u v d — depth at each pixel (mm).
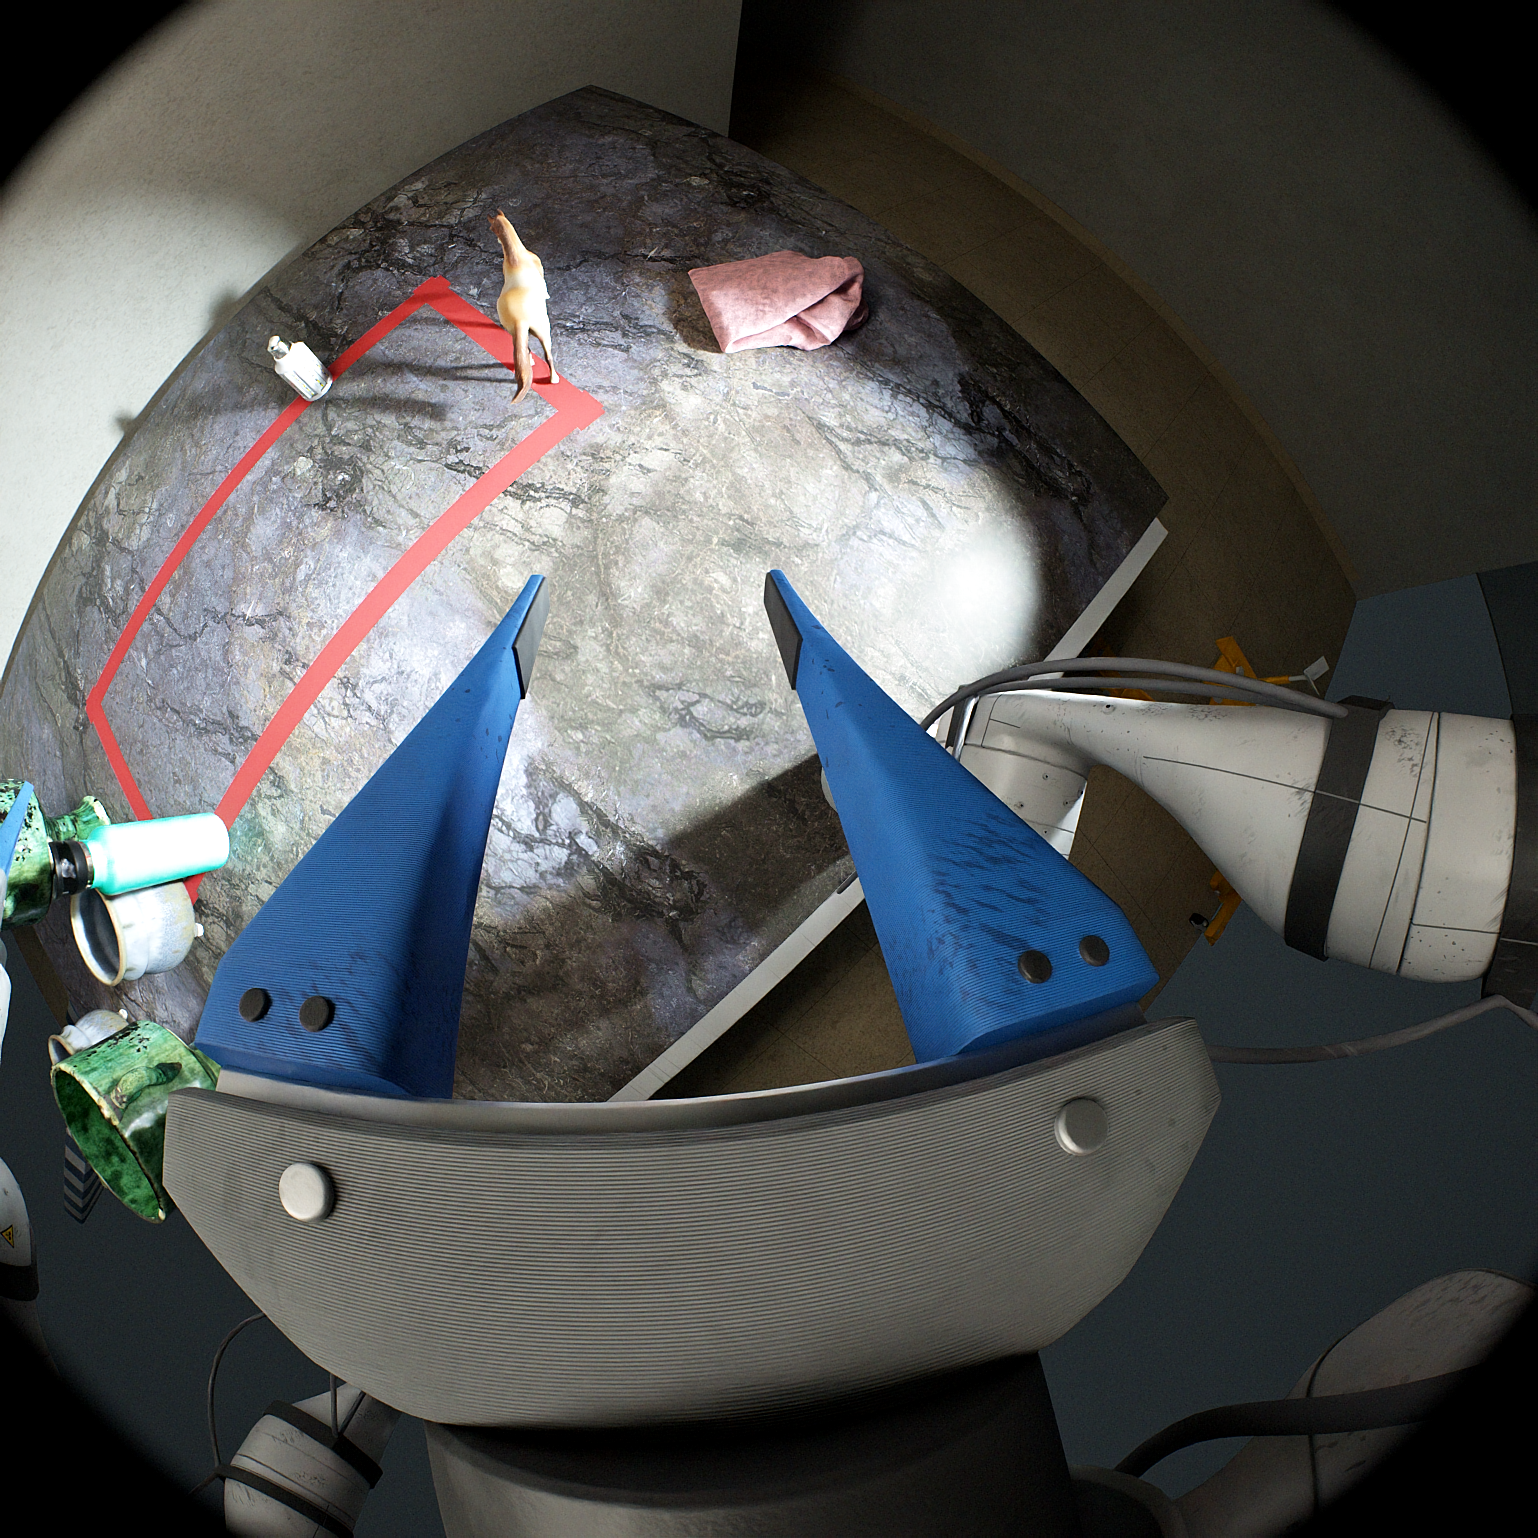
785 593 142
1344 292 770
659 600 574
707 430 579
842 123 1349
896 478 602
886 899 81
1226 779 160
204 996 499
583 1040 562
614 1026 566
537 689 560
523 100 556
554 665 562
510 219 548
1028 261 1412
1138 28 454
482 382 550
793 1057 1308
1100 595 633
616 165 564
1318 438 1292
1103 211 1256
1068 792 270
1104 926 65
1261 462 1518
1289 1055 93
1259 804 145
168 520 493
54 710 457
